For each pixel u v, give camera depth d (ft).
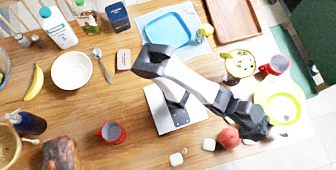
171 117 3.686
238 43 4.045
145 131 3.688
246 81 3.867
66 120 3.758
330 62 4.176
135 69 2.579
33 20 7.065
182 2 4.277
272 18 6.924
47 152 3.327
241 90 3.829
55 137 3.465
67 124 3.741
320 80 6.406
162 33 4.113
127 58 3.935
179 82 2.584
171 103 3.352
